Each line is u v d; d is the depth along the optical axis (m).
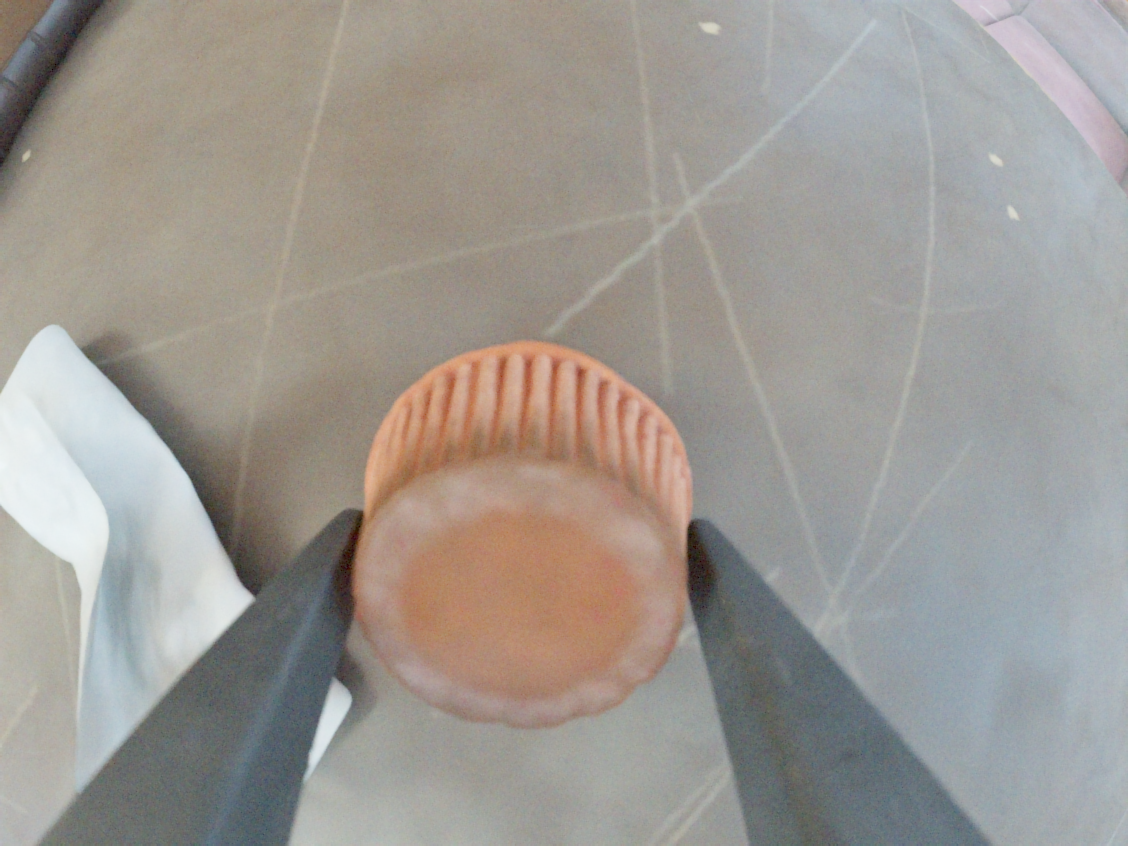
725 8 0.215
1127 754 0.149
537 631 0.083
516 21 0.199
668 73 0.198
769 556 0.158
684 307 0.173
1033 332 0.190
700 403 0.166
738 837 0.136
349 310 0.163
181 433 0.149
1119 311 0.204
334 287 0.164
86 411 0.125
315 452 0.152
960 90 0.225
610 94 0.192
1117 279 0.210
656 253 0.177
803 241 0.184
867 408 0.172
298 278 0.164
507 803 0.134
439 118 0.183
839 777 0.053
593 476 0.076
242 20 0.191
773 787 0.057
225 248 0.164
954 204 0.200
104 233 0.161
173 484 0.133
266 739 0.056
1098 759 0.148
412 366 0.161
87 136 0.171
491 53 0.193
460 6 0.200
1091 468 0.179
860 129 0.203
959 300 0.188
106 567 0.130
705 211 0.183
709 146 0.190
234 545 0.143
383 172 0.175
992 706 0.152
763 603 0.084
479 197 0.176
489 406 0.090
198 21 0.191
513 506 0.077
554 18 0.201
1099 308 0.201
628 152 0.186
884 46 0.224
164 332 0.155
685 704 0.146
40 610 0.128
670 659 0.148
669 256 0.177
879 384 0.174
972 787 0.144
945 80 0.225
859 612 0.156
